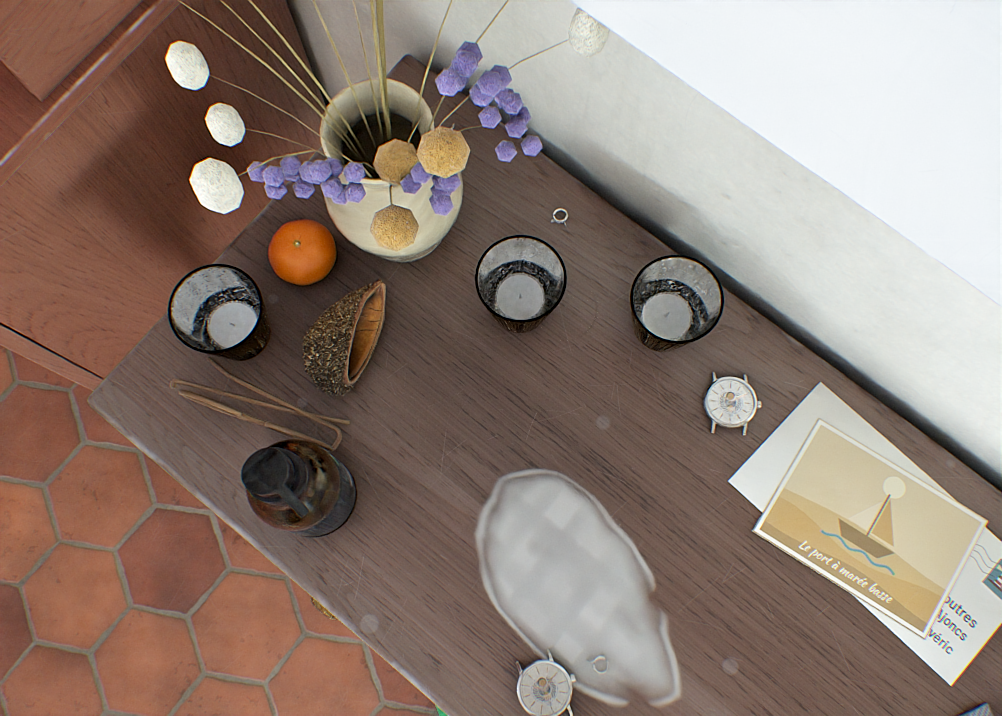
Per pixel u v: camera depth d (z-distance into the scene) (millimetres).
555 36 663
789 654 712
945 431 753
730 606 720
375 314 753
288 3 972
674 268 726
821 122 266
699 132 637
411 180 500
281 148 1110
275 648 1486
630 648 713
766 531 730
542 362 763
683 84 604
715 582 724
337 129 650
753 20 251
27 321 923
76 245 910
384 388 759
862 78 240
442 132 450
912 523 730
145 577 1512
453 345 767
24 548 1523
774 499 735
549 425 751
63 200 851
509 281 756
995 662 709
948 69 217
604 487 740
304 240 749
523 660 712
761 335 767
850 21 227
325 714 1464
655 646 714
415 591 724
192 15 832
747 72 271
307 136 1143
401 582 725
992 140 226
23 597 1505
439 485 741
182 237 1059
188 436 751
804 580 724
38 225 844
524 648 714
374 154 756
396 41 862
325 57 1030
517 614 719
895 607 717
